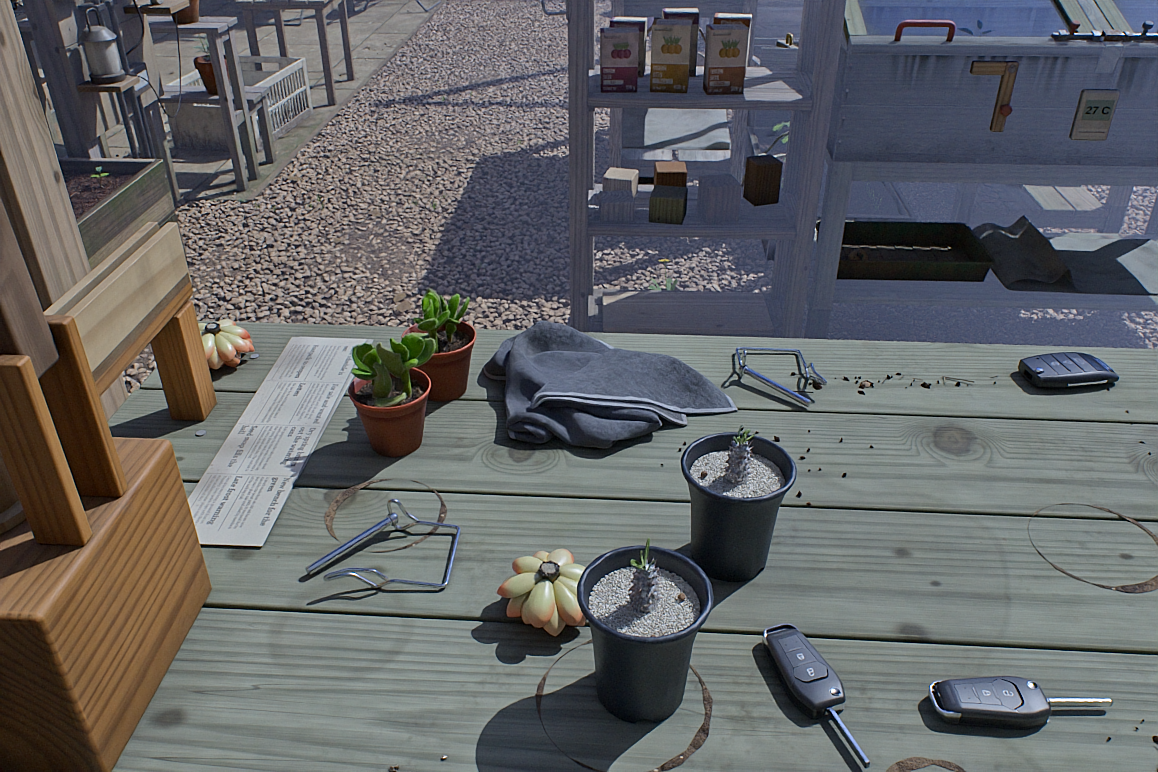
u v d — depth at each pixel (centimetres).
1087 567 65.9
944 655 59.3
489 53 515.6
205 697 57.0
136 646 54.6
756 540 62.9
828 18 183.3
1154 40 185.6
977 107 194.4
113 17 276.3
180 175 356.5
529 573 60.9
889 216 279.2
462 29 566.9
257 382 87.1
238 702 56.6
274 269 286.4
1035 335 250.1
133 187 259.4
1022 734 54.4
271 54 516.3
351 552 67.7
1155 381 86.2
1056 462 76.0
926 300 223.1
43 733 50.1
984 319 256.3
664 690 53.6
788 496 72.7
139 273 70.9
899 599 63.4
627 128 321.4
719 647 60.0
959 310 261.2
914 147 199.6
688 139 310.9
